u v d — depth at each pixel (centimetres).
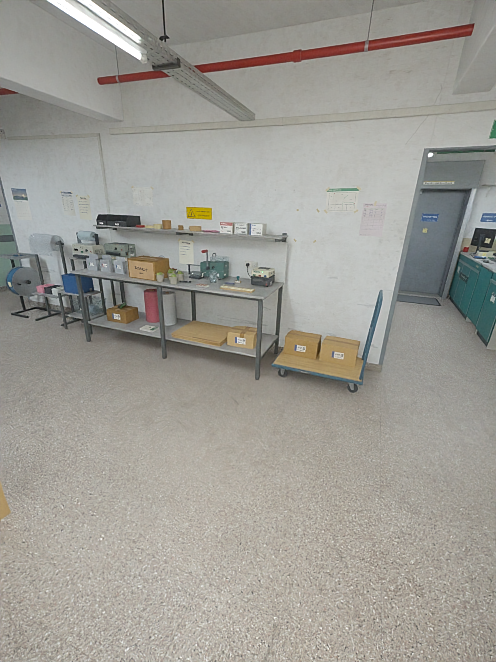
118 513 182.9
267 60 265.6
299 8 255.3
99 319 409.3
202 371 340.0
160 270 341.5
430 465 224.5
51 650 128.4
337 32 268.7
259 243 345.1
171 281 323.8
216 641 131.6
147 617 138.4
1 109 423.2
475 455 235.5
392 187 289.7
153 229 358.8
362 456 230.2
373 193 296.7
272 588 149.7
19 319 471.2
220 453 228.5
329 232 322.1
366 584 152.8
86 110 328.0
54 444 232.9
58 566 156.5
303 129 300.6
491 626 140.2
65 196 432.2
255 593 147.6
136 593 146.5
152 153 365.0
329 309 348.6
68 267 474.8
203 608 141.8
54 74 286.3
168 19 276.1
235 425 257.9
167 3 254.8
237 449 232.7
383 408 286.6
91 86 321.0
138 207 395.6
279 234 341.5
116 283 450.5
